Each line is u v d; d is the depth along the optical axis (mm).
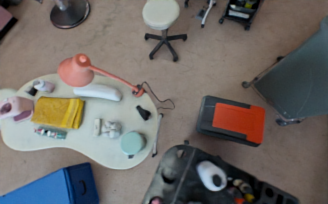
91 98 831
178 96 1518
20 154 1491
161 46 1711
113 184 1333
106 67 1696
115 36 1813
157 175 523
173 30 1761
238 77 1519
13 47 1909
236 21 1718
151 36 1632
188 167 522
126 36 1798
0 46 1934
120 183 1331
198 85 1533
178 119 1450
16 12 2092
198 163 555
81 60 523
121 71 1663
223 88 1500
